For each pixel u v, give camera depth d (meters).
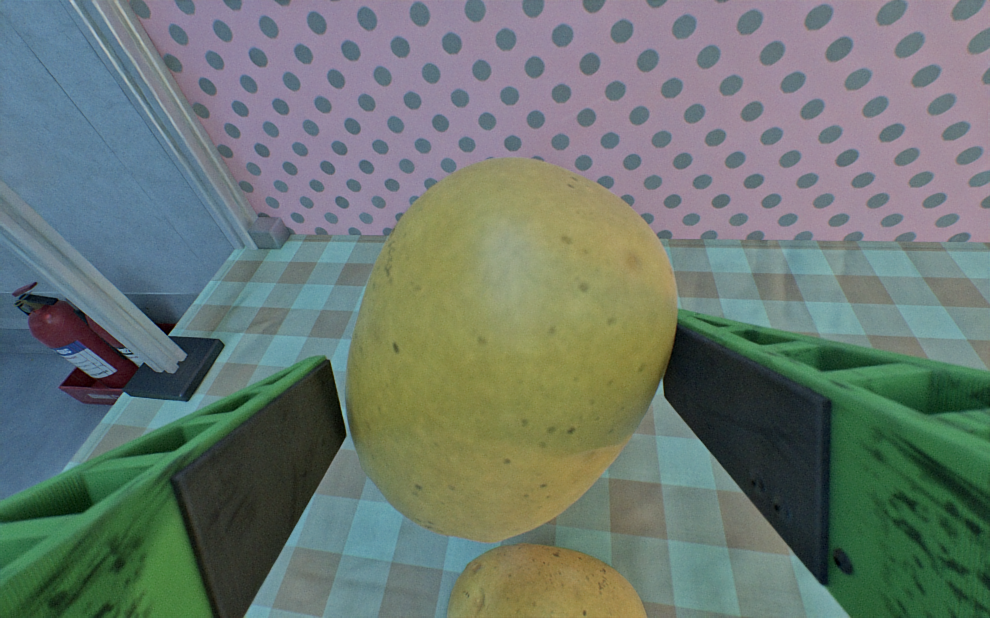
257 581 0.064
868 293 0.369
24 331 1.658
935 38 0.289
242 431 0.065
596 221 0.072
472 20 0.321
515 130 0.380
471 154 0.403
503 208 0.071
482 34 0.327
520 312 0.067
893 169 0.356
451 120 0.382
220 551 0.057
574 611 0.196
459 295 0.070
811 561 0.054
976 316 0.343
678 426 0.310
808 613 0.234
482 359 0.069
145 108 0.386
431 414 0.076
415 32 0.333
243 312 0.438
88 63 0.844
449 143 0.398
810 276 0.388
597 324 0.067
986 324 0.337
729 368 0.068
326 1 0.327
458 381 0.072
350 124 0.399
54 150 1.009
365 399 0.089
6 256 1.328
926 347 0.330
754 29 0.300
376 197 0.457
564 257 0.067
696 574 0.251
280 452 0.075
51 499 0.052
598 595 0.202
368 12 0.328
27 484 1.347
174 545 0.051
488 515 0.087
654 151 0.375
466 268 0.070
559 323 0.067
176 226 1.149
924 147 0.340
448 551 0.273
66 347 1.326
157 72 0.378
